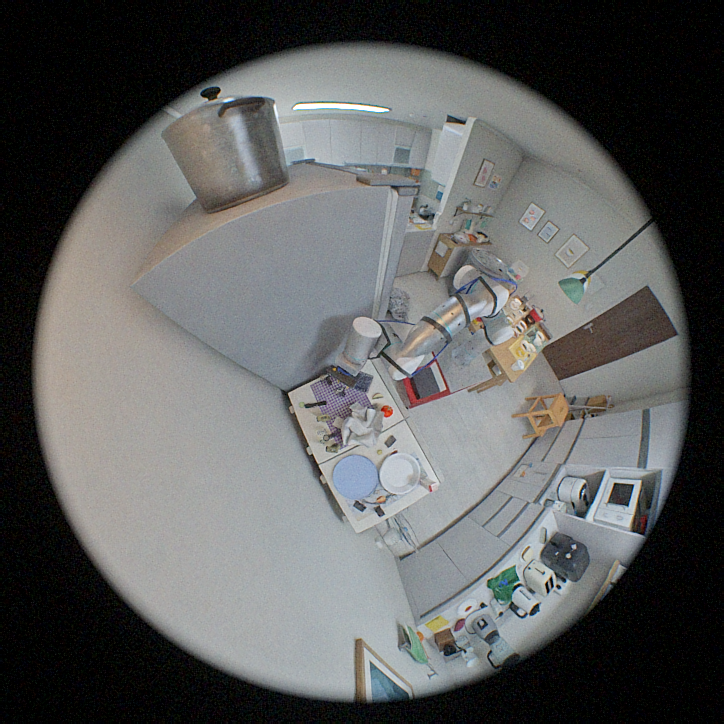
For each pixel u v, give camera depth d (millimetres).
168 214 272
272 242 266
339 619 221
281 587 200
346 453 812
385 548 1197
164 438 187
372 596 433
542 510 752
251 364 583
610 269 734
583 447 866
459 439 1719
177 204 316
